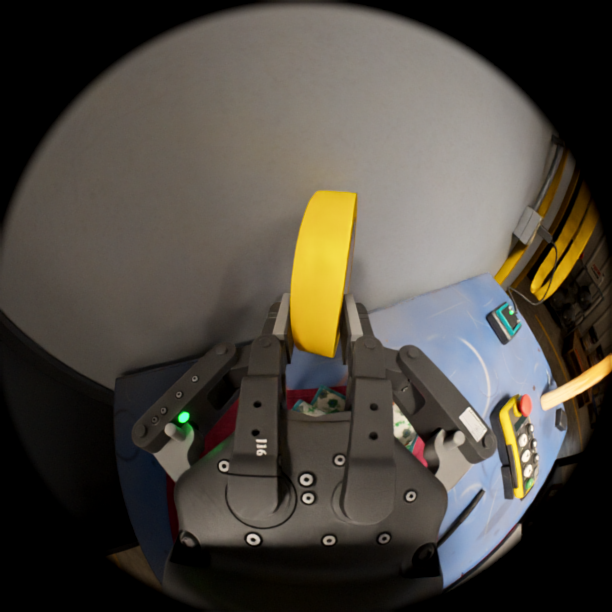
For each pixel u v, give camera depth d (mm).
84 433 182
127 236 107
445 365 230
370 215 174
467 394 198
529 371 189
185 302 190
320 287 80
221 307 216
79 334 145
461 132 92
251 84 57
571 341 736
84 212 68
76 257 87
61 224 57
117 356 212
